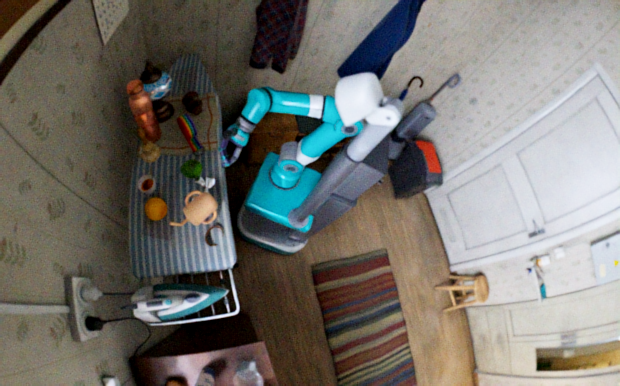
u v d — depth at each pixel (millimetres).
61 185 309
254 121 605
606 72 465
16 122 148
